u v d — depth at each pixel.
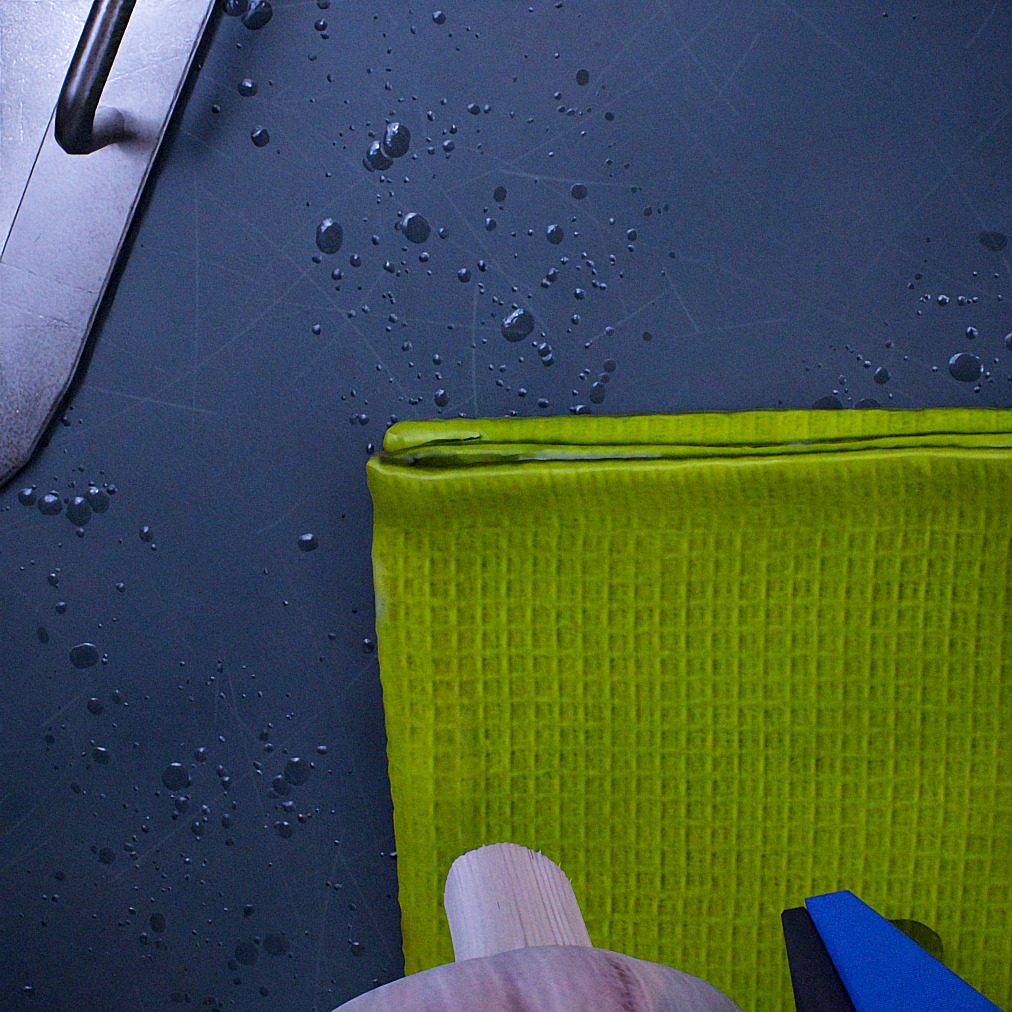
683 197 0.437
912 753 0.440
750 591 0.439
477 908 0.196
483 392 0.456
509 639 0.451
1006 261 0.426
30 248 0.467
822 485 0.424
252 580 0.477
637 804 0.455
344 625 0.474
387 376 0.459
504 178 0.444
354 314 0.458
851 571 0.432
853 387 0.438
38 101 0.580
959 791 0.440
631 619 0.444
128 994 0.508
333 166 0.452
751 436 0.432
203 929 0.499
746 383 0.443
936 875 0.444
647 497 0.432
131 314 0.469
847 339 0.436
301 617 0.476
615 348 0.447
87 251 0.464
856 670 0.438
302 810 0.486
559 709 0.453
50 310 0.469
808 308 0.437
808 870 0.451
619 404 0.450
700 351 0.443
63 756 0.497
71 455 0.480
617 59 0.434
